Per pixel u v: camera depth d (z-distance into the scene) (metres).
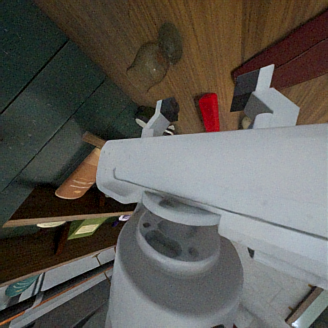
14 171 0.337
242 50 0.141
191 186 0.056
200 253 0.051
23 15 0.221
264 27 0.115
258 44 0.129
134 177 0.082
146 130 0.083
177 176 0.059
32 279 0.455
